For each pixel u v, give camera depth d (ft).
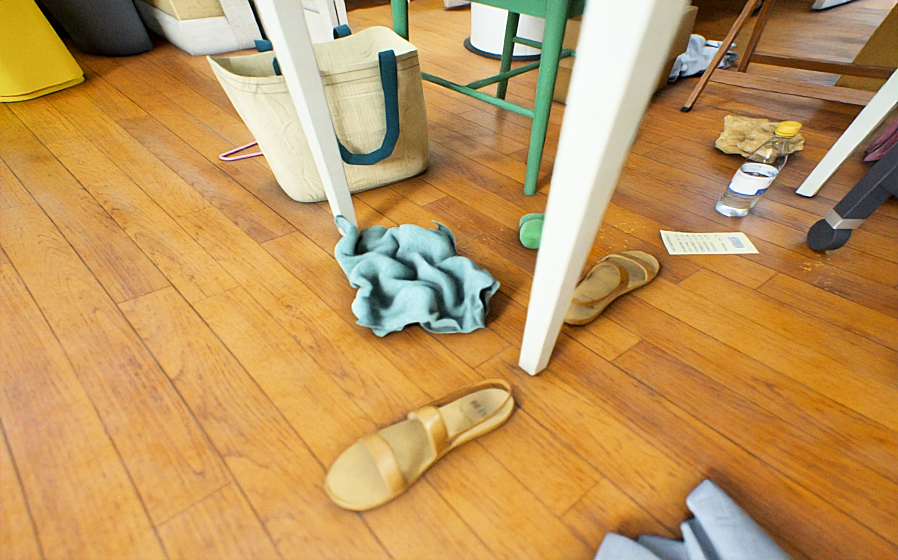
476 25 5.697
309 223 3.227
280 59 2.210
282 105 2.777
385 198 3.479
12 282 2.752
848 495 1.903
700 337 2.480
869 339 2.488
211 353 2.378
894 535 1.809
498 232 3.173
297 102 2.358
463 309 2.466
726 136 3.913
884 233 3.157
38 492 1.895
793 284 2.793
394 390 2.213
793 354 2.406
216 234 3.116
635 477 1.922
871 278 2.834
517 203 3.445
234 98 2.865
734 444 2.039
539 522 1.792
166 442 2.030
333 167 2.647
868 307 2.658
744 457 1.998
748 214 3.332
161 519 1.810
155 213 3.279
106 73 5.076
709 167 3.828
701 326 2.539
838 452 2.029
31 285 2.736
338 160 2.636
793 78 5.168
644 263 2.711
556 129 4.370
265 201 3.421
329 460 1.962
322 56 3.193
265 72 3.082
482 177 3.723
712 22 6.707
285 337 2.456
